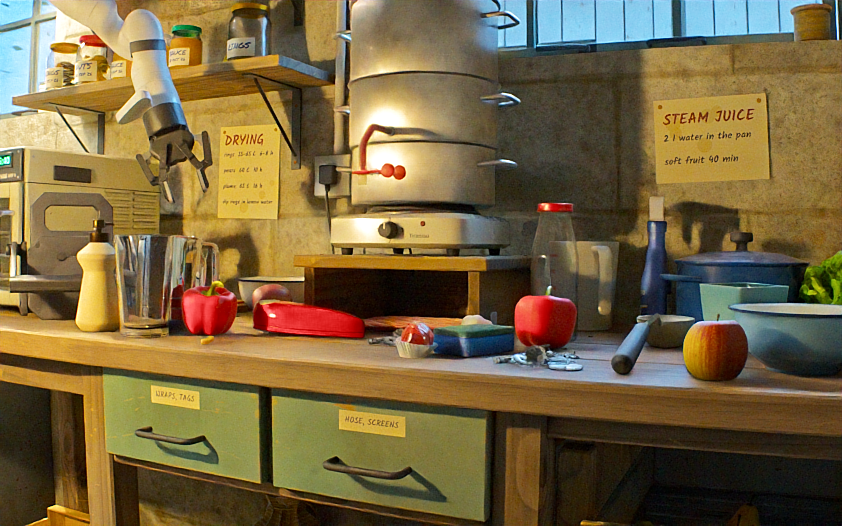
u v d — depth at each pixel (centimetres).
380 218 124.9
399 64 122.4
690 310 115.2
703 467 125.4
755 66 131.9
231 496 182.9
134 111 133.7
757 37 145.4
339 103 165.1
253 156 176.8
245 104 178.3
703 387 75.9
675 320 109.6
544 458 86.8
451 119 122.7
